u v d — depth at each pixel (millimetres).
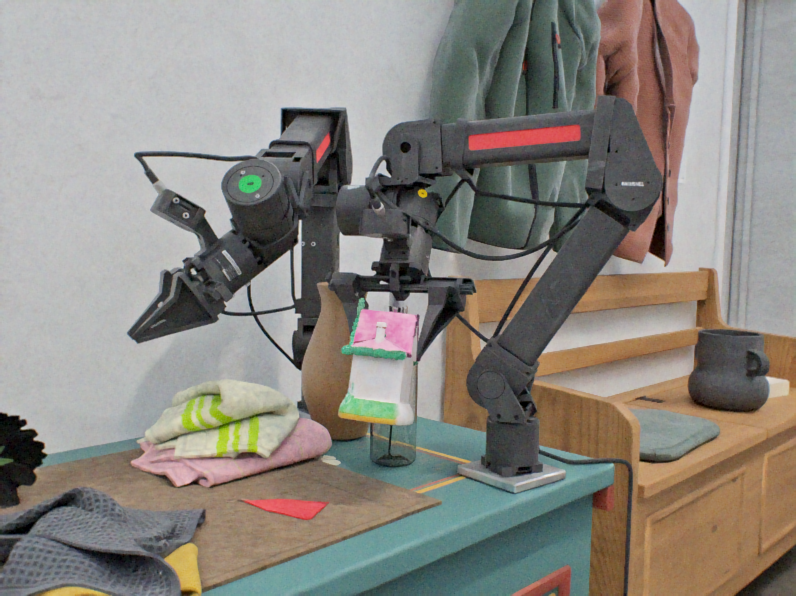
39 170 996
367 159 1410
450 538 741
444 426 1139
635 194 801
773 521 1910
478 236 1555
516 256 886
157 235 1121
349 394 781
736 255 3463
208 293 763
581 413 1372
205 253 817
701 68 2405
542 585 893
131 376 1108
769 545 1886
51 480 841
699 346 1990
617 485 1329
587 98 1728
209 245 819
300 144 954
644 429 1594
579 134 830
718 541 1655
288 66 1268
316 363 1026
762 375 1884
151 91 1099
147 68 1092
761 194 3378
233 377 1234
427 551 717
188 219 800
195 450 853
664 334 2254
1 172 963
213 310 787
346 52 1356
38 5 981
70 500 685
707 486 1578
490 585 829
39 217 1000
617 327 2135
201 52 1152
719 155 2553
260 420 901
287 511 758
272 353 1287
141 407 1123
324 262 1133
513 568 858
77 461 913
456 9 1419
